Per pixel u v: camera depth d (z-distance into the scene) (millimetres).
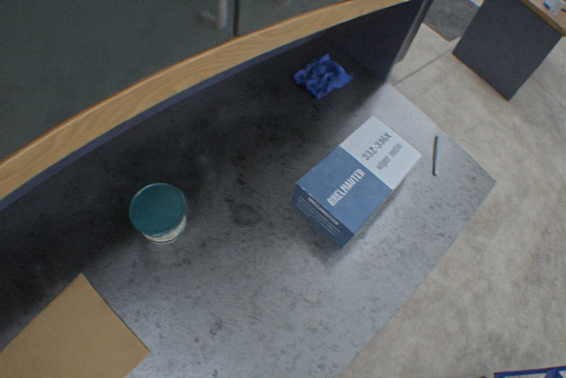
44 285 587
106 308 586
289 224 734
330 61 973
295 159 818
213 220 713
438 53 2675
